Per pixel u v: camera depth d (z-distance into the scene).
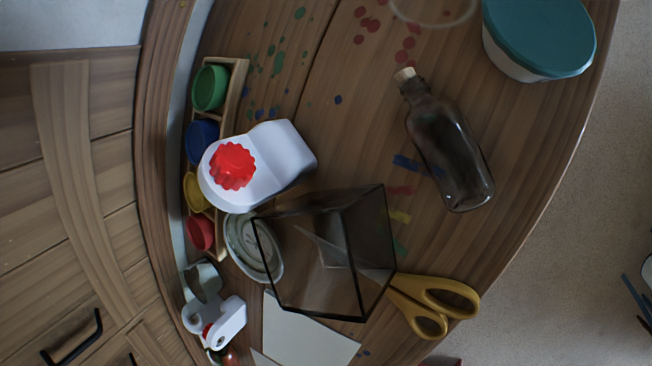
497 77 0.146
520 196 0.175
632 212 0.747
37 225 0.067
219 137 0.225
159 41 0.128
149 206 0.232
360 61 0.173
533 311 1.162
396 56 0.163
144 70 0.134
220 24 0.188
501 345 1.321
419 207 0.208
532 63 0.085
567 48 0.072
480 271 0.211
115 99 0.125
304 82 0.197
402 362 0.294
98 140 0.125
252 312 0.369
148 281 0.280
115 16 0.074
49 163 0.068
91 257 0.148
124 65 0.113
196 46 0.209
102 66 0.088
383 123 0.190
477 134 0.170
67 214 0.103
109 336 0.187
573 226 0.926
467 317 0.218
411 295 0.230
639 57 0.432
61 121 0.068
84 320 0.138
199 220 0.279
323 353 0.337
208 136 0.219
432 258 0.222
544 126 0.147
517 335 1.255
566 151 0.147
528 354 1.283
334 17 0.160
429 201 0.203
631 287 0.744
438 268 0.224
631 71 0.493
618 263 0.863
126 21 0.090
